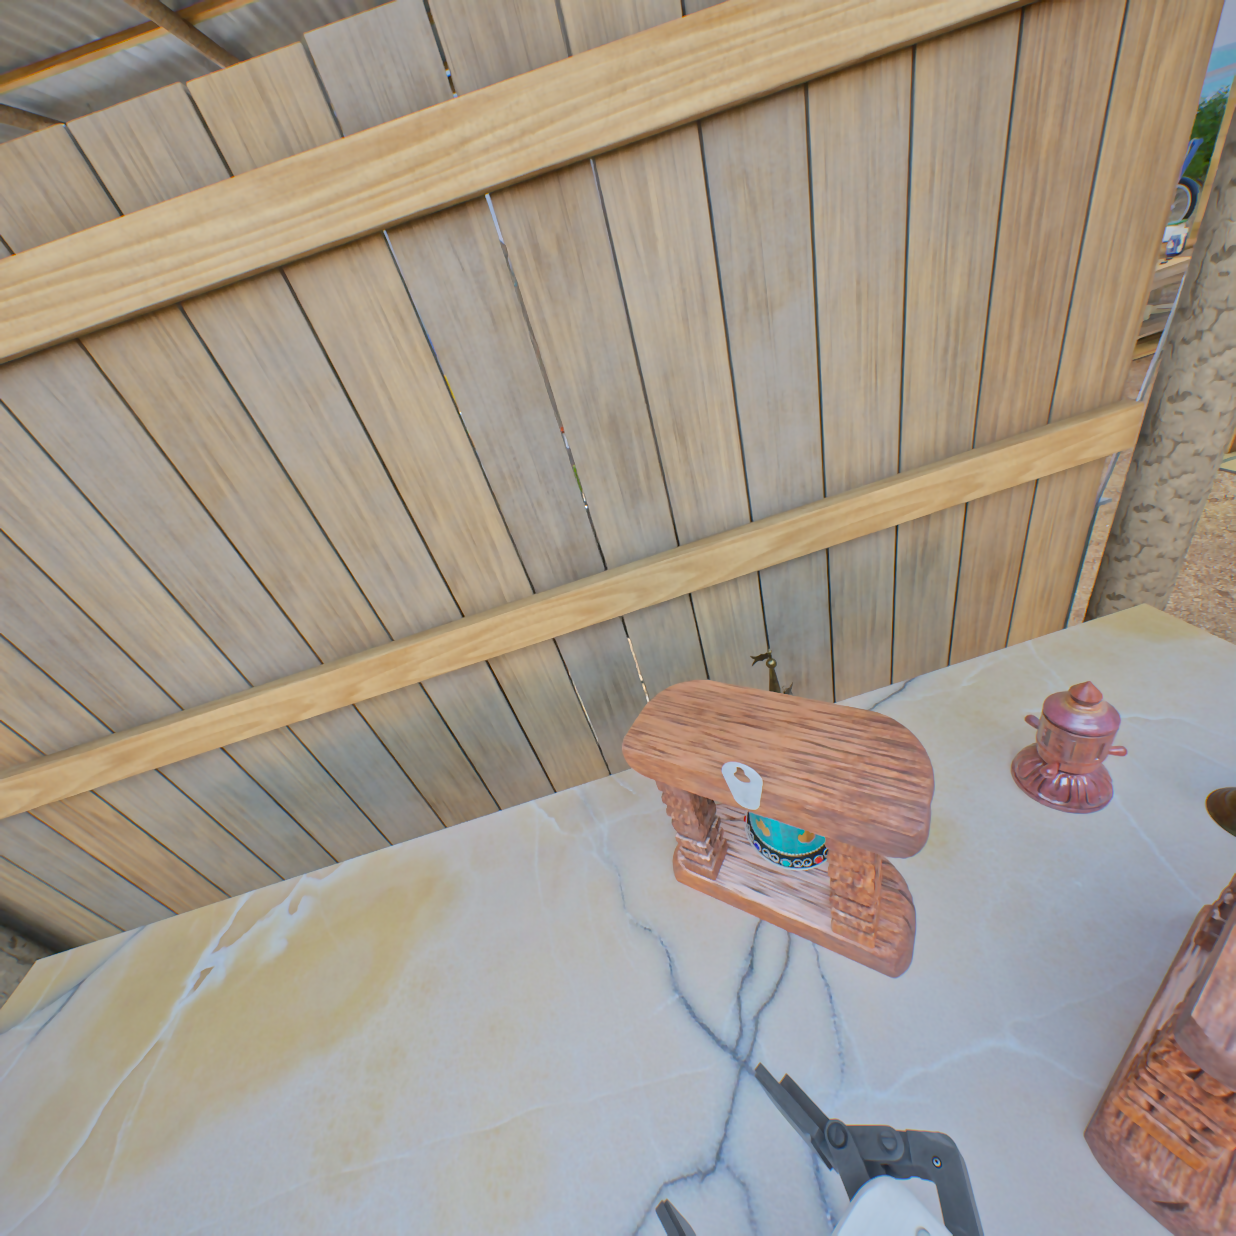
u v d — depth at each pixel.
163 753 0.847
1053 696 0.441
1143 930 0.372
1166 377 0.755
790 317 0.681
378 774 0.989
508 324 0.638
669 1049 0.393
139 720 0.849
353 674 0.823
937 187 0.631
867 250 0.655
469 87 0.525
